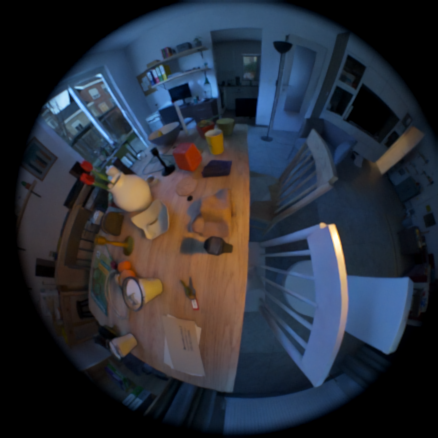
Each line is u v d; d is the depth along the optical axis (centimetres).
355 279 33.5
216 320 19.0
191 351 14.2
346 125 105.8
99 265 23.9
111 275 23.0
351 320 20.4
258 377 34.9
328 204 108.8
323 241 15.8
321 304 13.1
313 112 130.5
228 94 234.0
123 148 47.4
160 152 50.8
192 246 27.3
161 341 15.1
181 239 28.2
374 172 138.5
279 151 155.1
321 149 27.2
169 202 33.9
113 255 26.4
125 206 23.8
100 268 23.4
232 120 44.6
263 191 67.7
